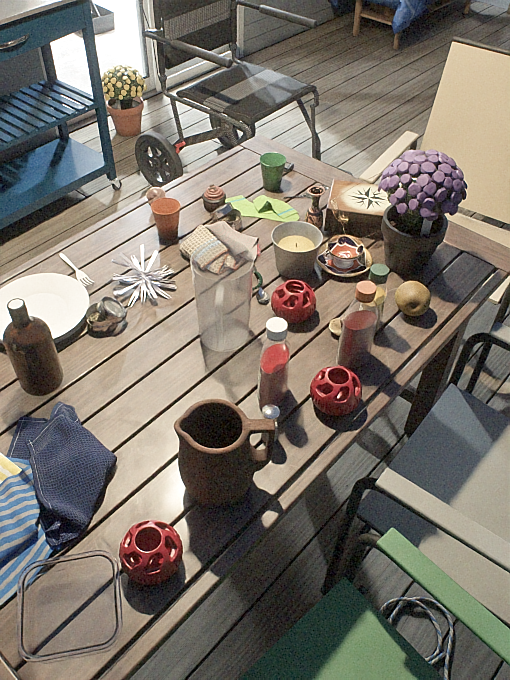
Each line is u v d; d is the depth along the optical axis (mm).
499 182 2140
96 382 1258
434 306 1426
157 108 3671
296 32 4508
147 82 3762
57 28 2371
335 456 1144
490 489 1463
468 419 1593
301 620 1234
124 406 1217
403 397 2020
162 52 2568
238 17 3997
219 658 1582
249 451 1011
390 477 1206
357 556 1231
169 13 2493
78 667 887
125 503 1072
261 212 1665
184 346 1335
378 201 1586
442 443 1539
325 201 1714
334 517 1862
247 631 1630
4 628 923
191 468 986
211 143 3389
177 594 970
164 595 963
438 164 1326
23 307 1092
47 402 1230
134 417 1199
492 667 1570
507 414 2136
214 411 1025
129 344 1341
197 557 1007
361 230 1587
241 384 1260
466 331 2413
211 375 1275
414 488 1190
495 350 2345
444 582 1062
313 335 1358
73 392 1240
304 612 1666
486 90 2046
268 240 1589
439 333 1366
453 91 2103
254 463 1036
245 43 4167
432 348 1335
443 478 1474
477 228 2203
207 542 1025
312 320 1390
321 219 1582
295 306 1332
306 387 1256
